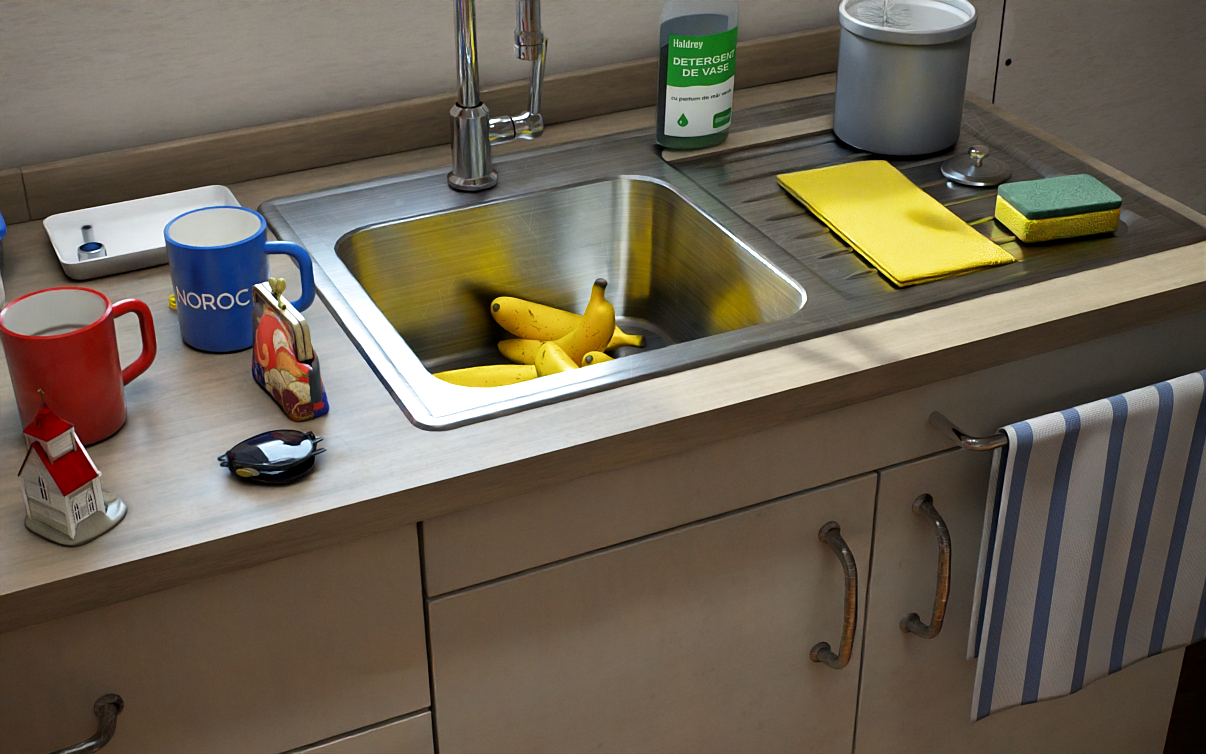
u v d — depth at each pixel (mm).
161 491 1187
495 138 1612
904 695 1554
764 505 1367
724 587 1388
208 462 1218
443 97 1701
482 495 1217
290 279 1468
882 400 1367
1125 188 1601
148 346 1282
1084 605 1497
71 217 1543
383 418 1267
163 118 1613
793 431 1340
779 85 1858
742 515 1359
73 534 1128
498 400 1283
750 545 1379
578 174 1649
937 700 1579
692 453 1305
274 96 1651
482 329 1650
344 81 1675
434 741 1343
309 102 1669
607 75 1768
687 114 1675
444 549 1245
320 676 1250
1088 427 1397
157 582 1133
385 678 1278
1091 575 1483
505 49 1734
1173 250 1495
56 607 1109
